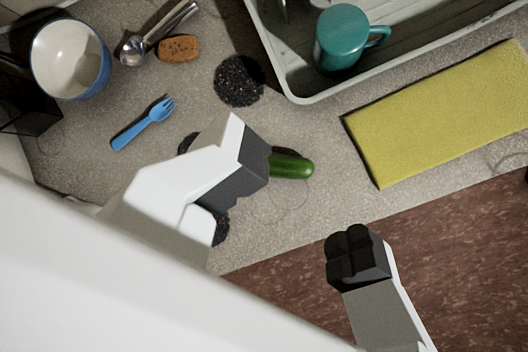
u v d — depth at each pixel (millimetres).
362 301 92
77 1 570
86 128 576
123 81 561
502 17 462
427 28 466
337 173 507
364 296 92
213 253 545
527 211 1275
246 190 66
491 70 456
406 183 491
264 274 1461
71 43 550
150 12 548
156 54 549
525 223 1278
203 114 539
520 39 459
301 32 497
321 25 399
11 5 553
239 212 535
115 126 566
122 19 557
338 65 435
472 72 461
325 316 1422
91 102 573
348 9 393
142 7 551
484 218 1301
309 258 1425
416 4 467
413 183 489
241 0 522
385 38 433
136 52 551
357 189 503
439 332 1345
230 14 526
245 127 69
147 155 559
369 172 499
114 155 569
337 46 397
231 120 66
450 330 1338
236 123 67
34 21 585
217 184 66
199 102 540
